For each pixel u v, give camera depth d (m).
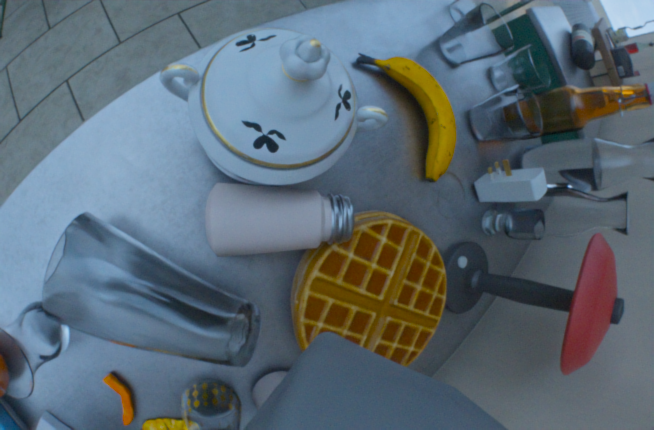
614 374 0.159
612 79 0.486
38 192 0.155
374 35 0.282
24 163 0.677
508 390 0.250
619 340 0.182
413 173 0.308
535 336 0.286
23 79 0.609
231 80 0.130
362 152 0.280
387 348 0.261
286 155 0.149
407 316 0.271
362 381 0.054
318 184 0.263
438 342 0.341
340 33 0.265
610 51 0.474
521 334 0.305
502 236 0.390
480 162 0.360
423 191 0.315
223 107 0.132
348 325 0.239
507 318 0.346
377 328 0.256
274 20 0.235
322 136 0.154
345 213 0.202
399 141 0.298
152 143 0.201
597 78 0.855
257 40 0.134
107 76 0.816
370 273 0.246
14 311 0.140
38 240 0.157
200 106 0.136
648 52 0.631
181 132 0.211
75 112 0.772
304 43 0.103
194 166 0.217
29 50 0.591
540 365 0.247
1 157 0.607
